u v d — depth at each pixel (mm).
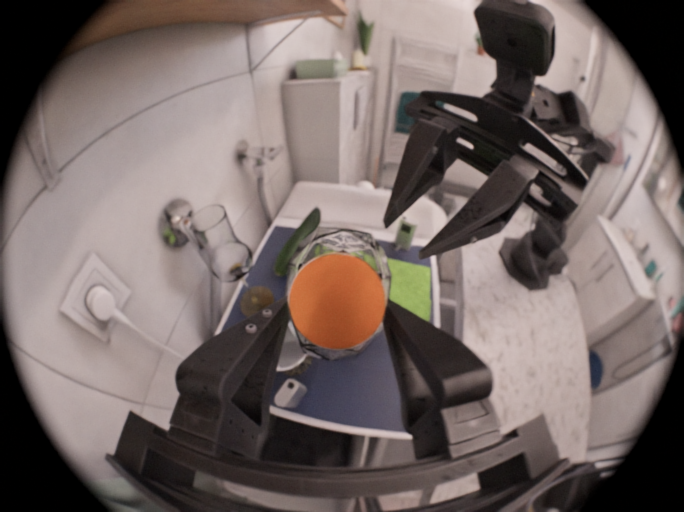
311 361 317
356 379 299
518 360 344
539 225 401
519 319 409
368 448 777
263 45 330
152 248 235
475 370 55
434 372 58
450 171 1849
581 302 786
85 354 110
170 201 252
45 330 57
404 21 934
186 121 238
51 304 72
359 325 102
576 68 570
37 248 56
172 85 182
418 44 1014
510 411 275
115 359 158
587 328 684
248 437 60
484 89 1178
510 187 90
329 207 559
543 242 434
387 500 571
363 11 922
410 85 1346
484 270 507
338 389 289
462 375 54
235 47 259
